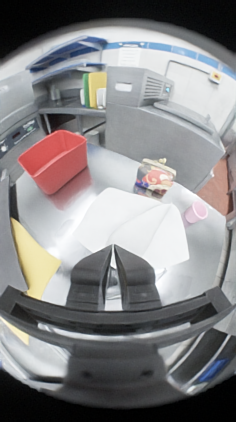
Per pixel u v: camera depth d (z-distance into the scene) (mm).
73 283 60
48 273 194
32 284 176
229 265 892
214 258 236
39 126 835
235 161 1506
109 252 105
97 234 222
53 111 650
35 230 230
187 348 580
